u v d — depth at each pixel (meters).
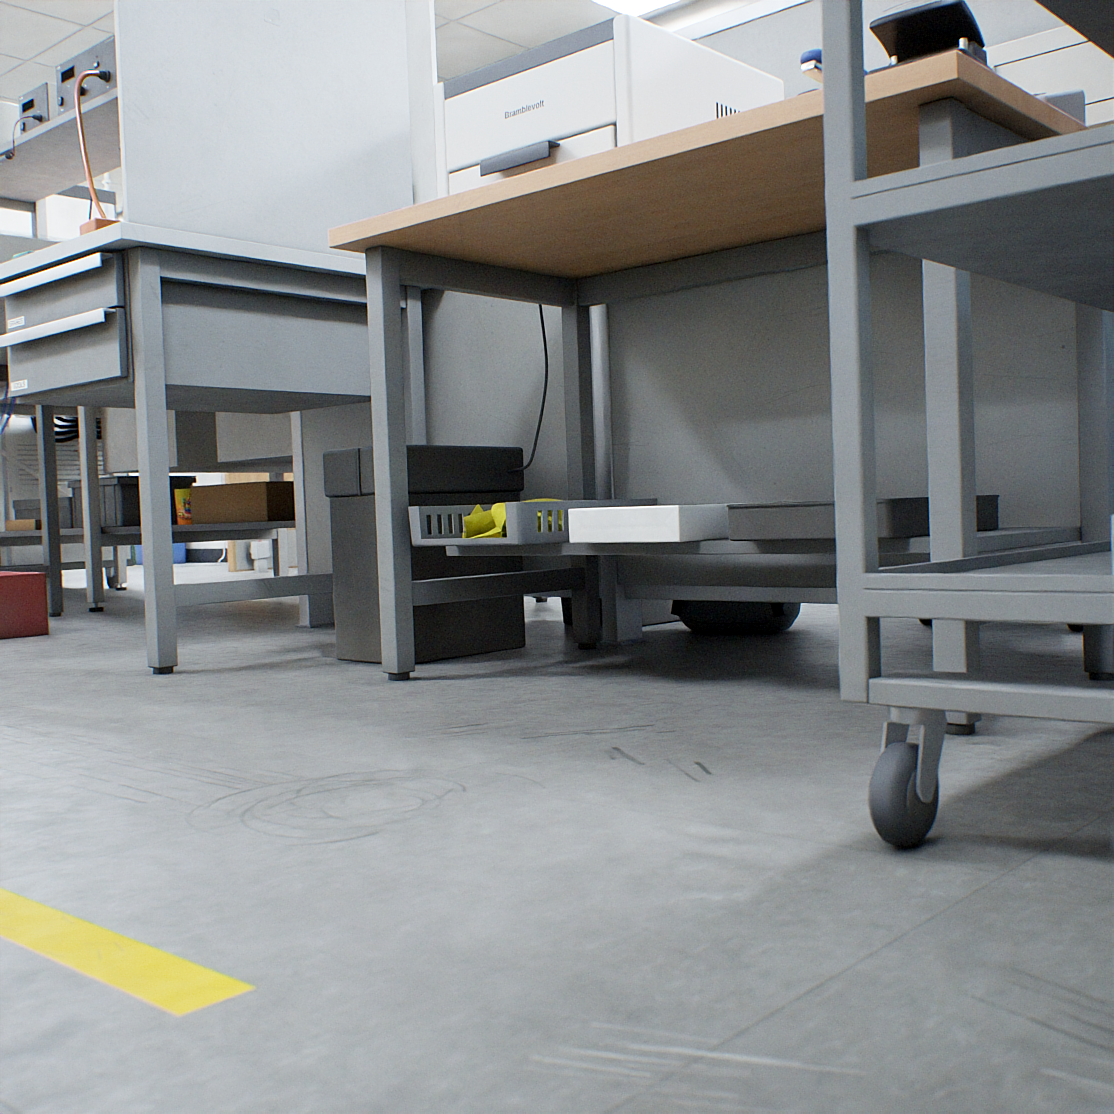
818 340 2.143
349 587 2.344
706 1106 0.559
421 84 2.736
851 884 0.874
